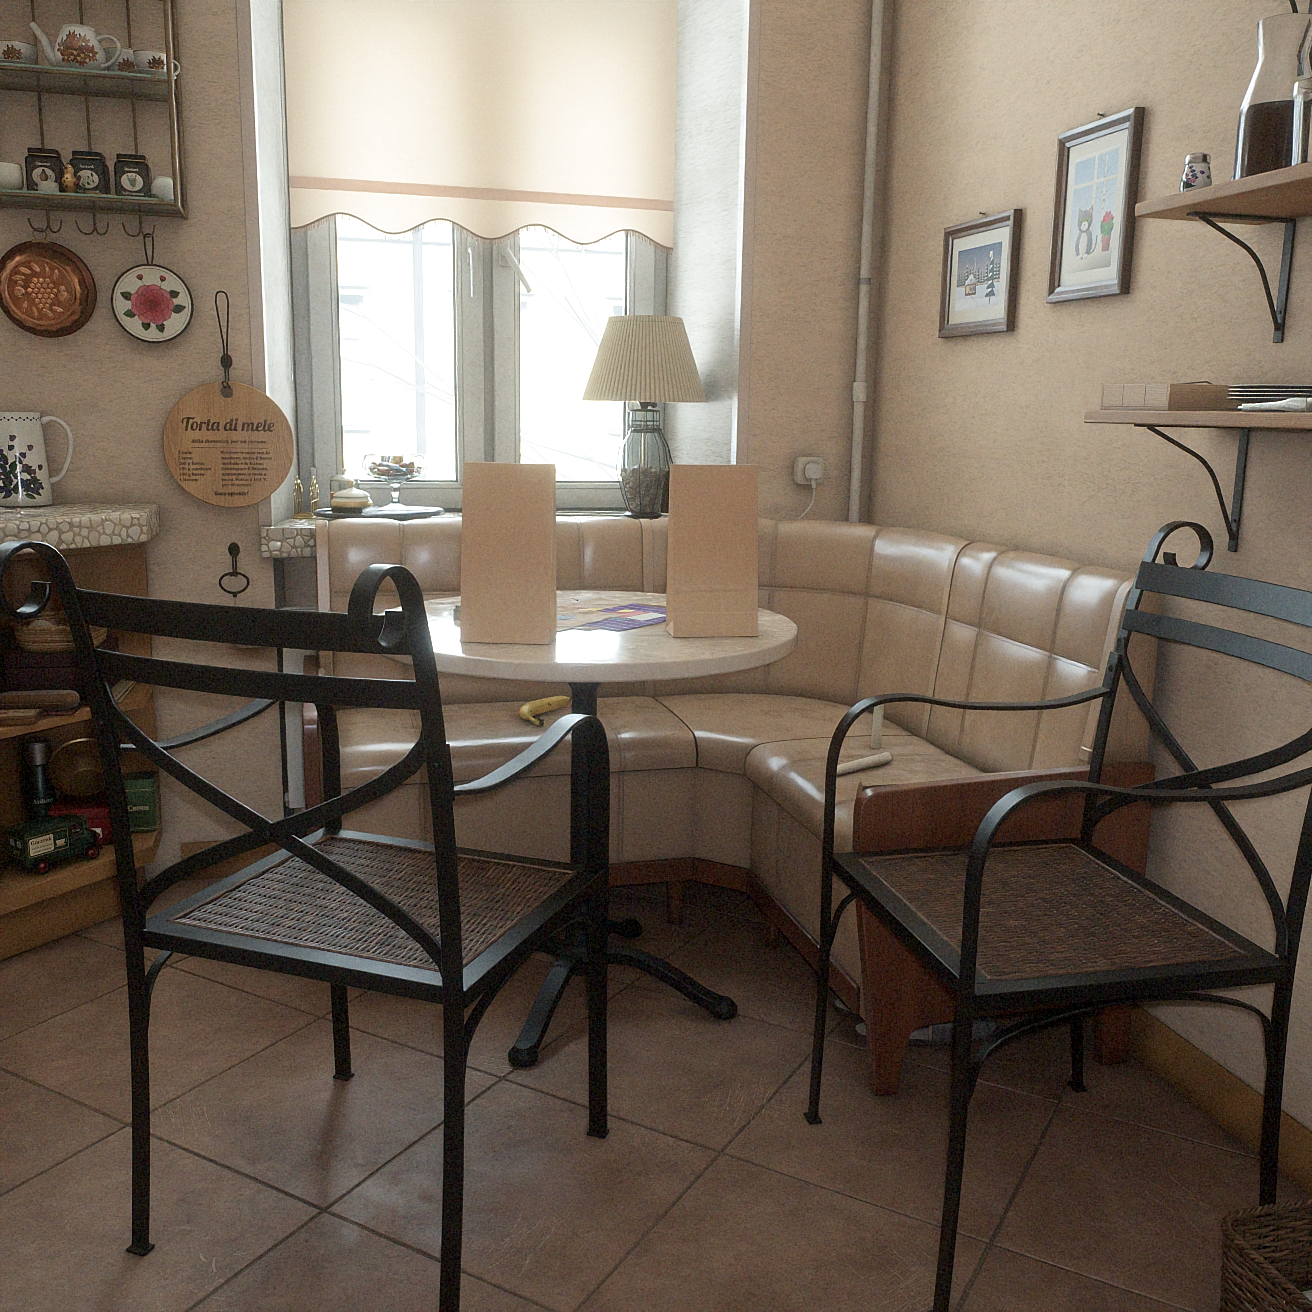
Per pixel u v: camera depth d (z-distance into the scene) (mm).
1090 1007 1551
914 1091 2135
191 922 1675
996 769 2431
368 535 2848
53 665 2631
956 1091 1541
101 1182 1845
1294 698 1880
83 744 2862
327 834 2016
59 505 2720
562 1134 1990
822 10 3028
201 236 2761
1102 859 1968
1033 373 2529
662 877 2725
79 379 2751
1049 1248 1740
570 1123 2021
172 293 2736
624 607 2481
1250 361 1944
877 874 1880
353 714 2767
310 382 3256
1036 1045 2299
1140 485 2214
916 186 2986
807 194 3104
